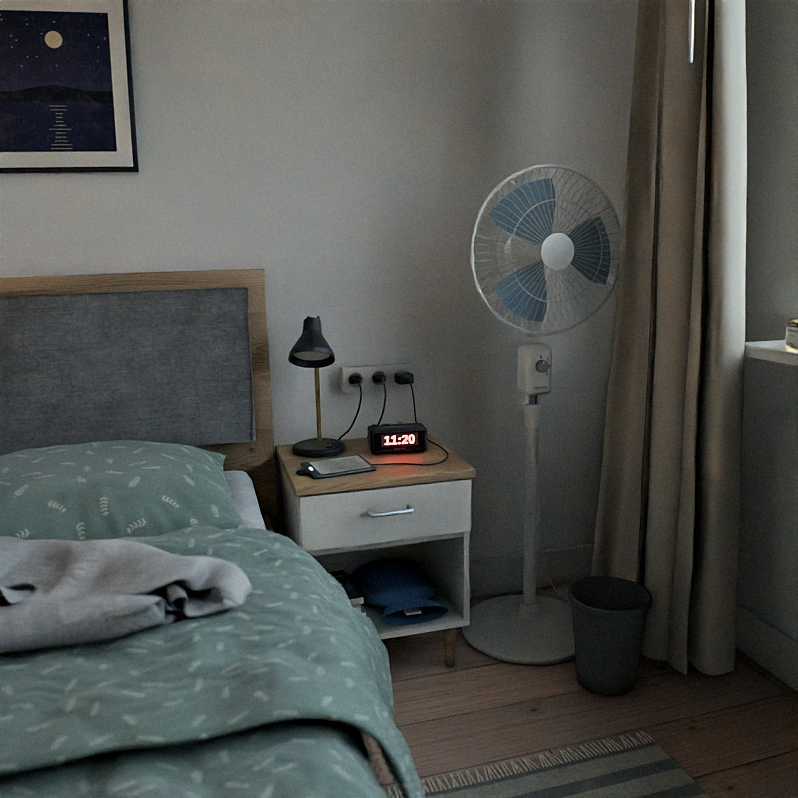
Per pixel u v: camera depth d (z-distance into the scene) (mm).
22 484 1379
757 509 1863
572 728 1643
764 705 1697
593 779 1470
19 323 1729
